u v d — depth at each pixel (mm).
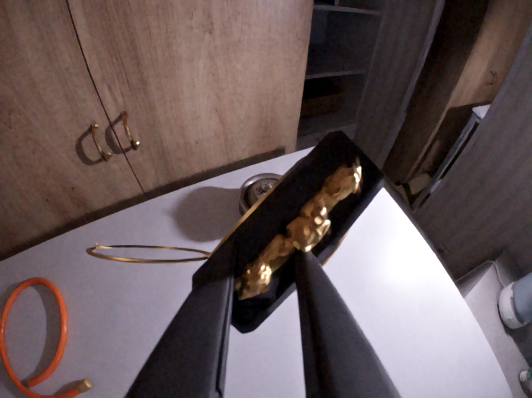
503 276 575
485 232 731
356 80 1102
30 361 305
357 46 989
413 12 667
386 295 432
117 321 389
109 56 396
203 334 82
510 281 561
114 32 364
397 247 493
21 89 326
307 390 78
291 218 140
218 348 78
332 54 1089
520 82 426
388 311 413
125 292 424
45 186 526
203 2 398
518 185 551
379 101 1066
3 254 576
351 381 68
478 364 326
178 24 416
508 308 465
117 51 398
